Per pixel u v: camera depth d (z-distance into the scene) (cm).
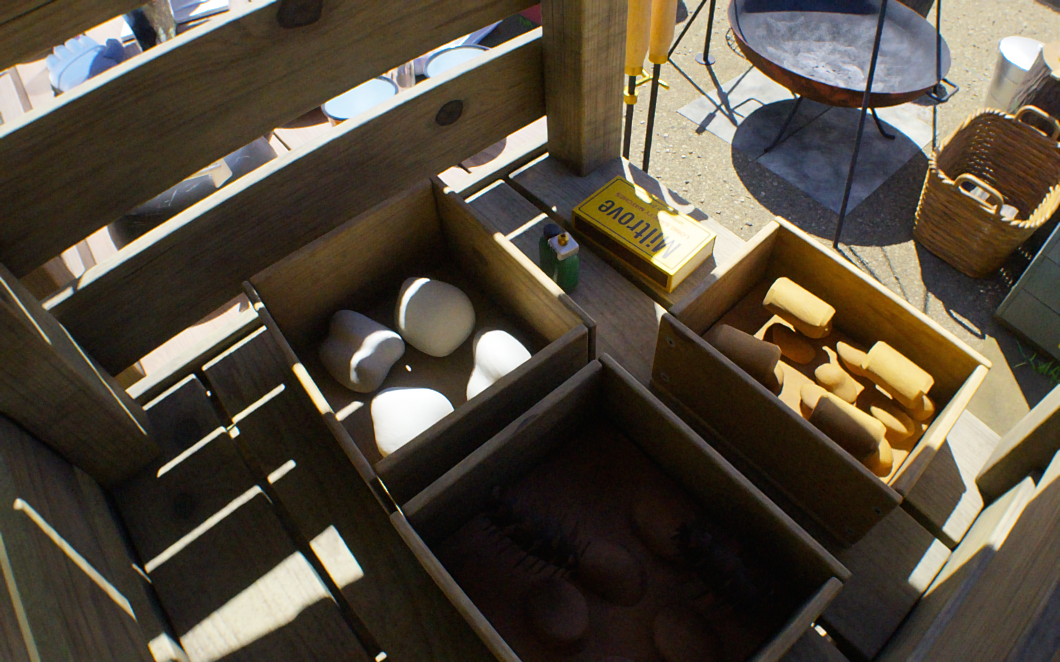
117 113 35.4
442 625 40.2
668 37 60.9
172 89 37.0
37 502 33.4
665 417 37.4
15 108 76.3
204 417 49.2
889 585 40.6
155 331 47.0
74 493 39.4
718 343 44.4
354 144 49.9
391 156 53.3
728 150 206.8
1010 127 178.3
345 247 47.7
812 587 34.7
